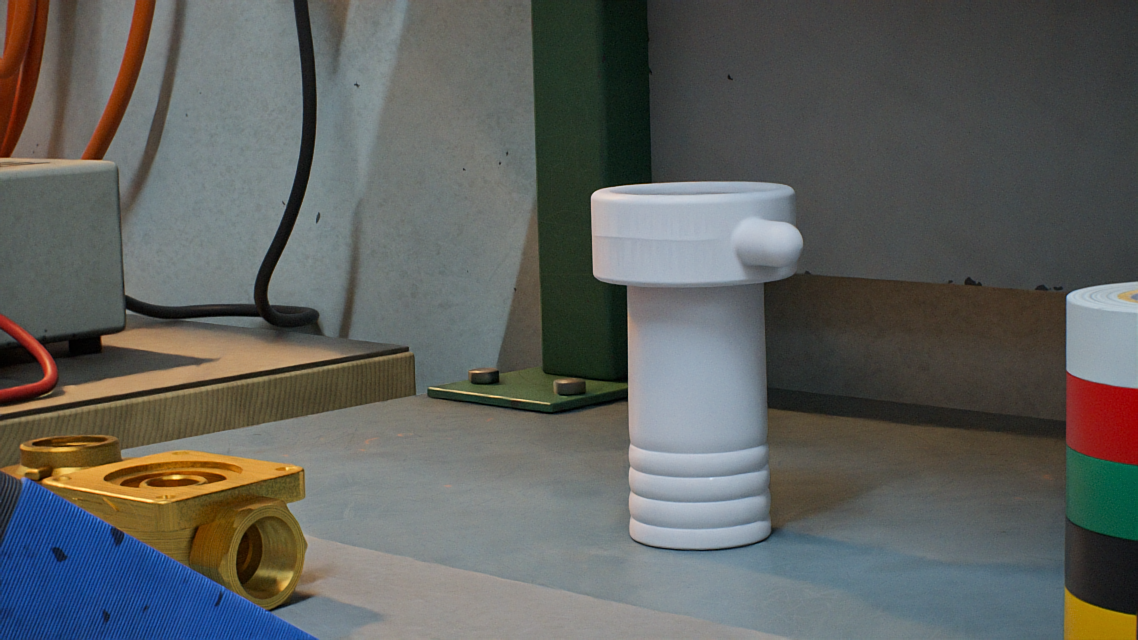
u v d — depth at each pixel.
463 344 1.062
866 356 0.896
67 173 1.016
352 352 1.018
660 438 0.610
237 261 1.177
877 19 0.805
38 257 1.007
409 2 1.061
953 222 0.793
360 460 0.757
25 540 0.202
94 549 0.208
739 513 0.611
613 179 0.875
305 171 1.048
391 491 0.703
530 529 0.644
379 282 1.099
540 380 0.892
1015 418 0.797
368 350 1.023
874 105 0.811
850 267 0.827
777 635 0.515
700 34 0.865
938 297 0.868
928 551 0.601
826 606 0.547
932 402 0.876
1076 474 0.424
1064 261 0.762
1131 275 0.744
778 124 0.843
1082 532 0.422
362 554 0.610
